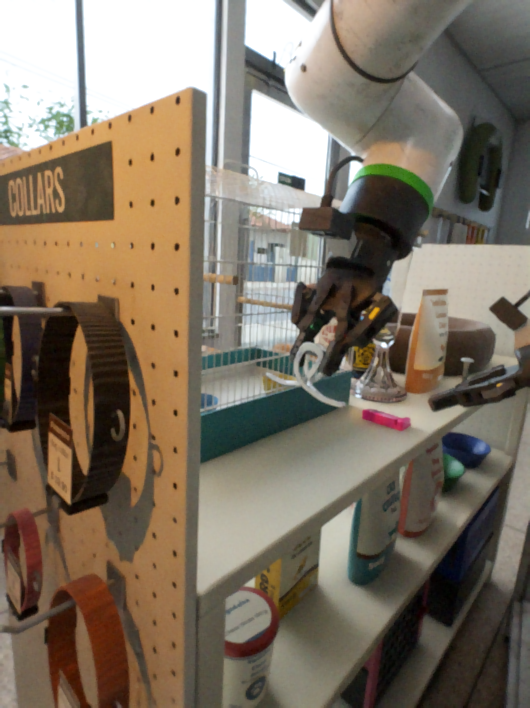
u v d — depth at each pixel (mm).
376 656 770
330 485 440
